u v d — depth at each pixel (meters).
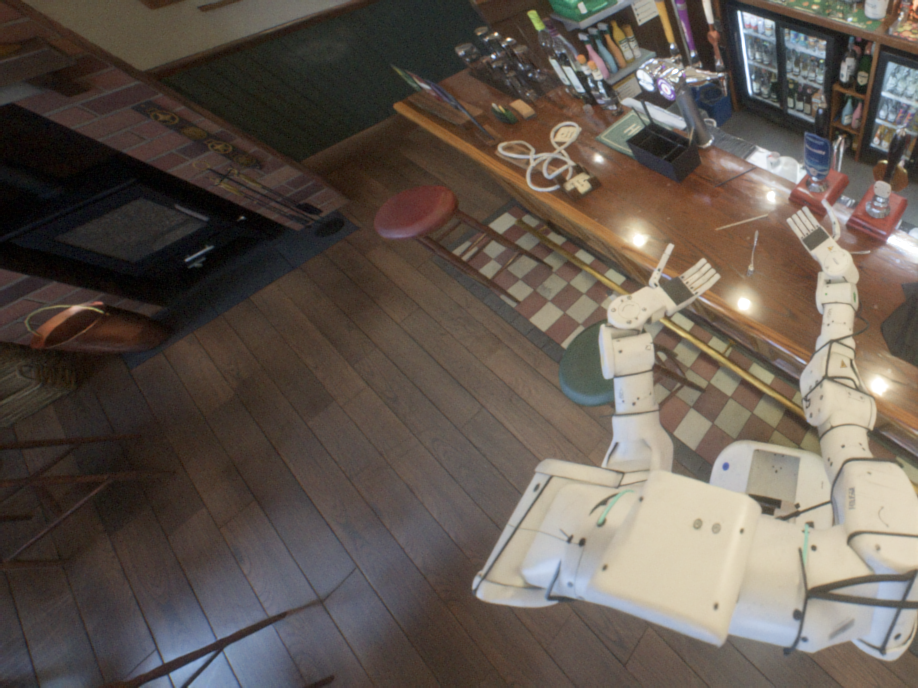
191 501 1.615
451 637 1.381
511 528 0.413
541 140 1.463
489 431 1.777
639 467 0.689
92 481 1.496
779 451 1.408
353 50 2.603
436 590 1.455
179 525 1.568
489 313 2.126
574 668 1.338
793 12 2.162
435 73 3.036
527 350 2.003
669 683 1.318
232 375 1.922
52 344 1.792
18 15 1.503
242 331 2.059
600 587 0.268
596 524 0.384
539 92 1.648
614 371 0.691
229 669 1.333
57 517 1.457
